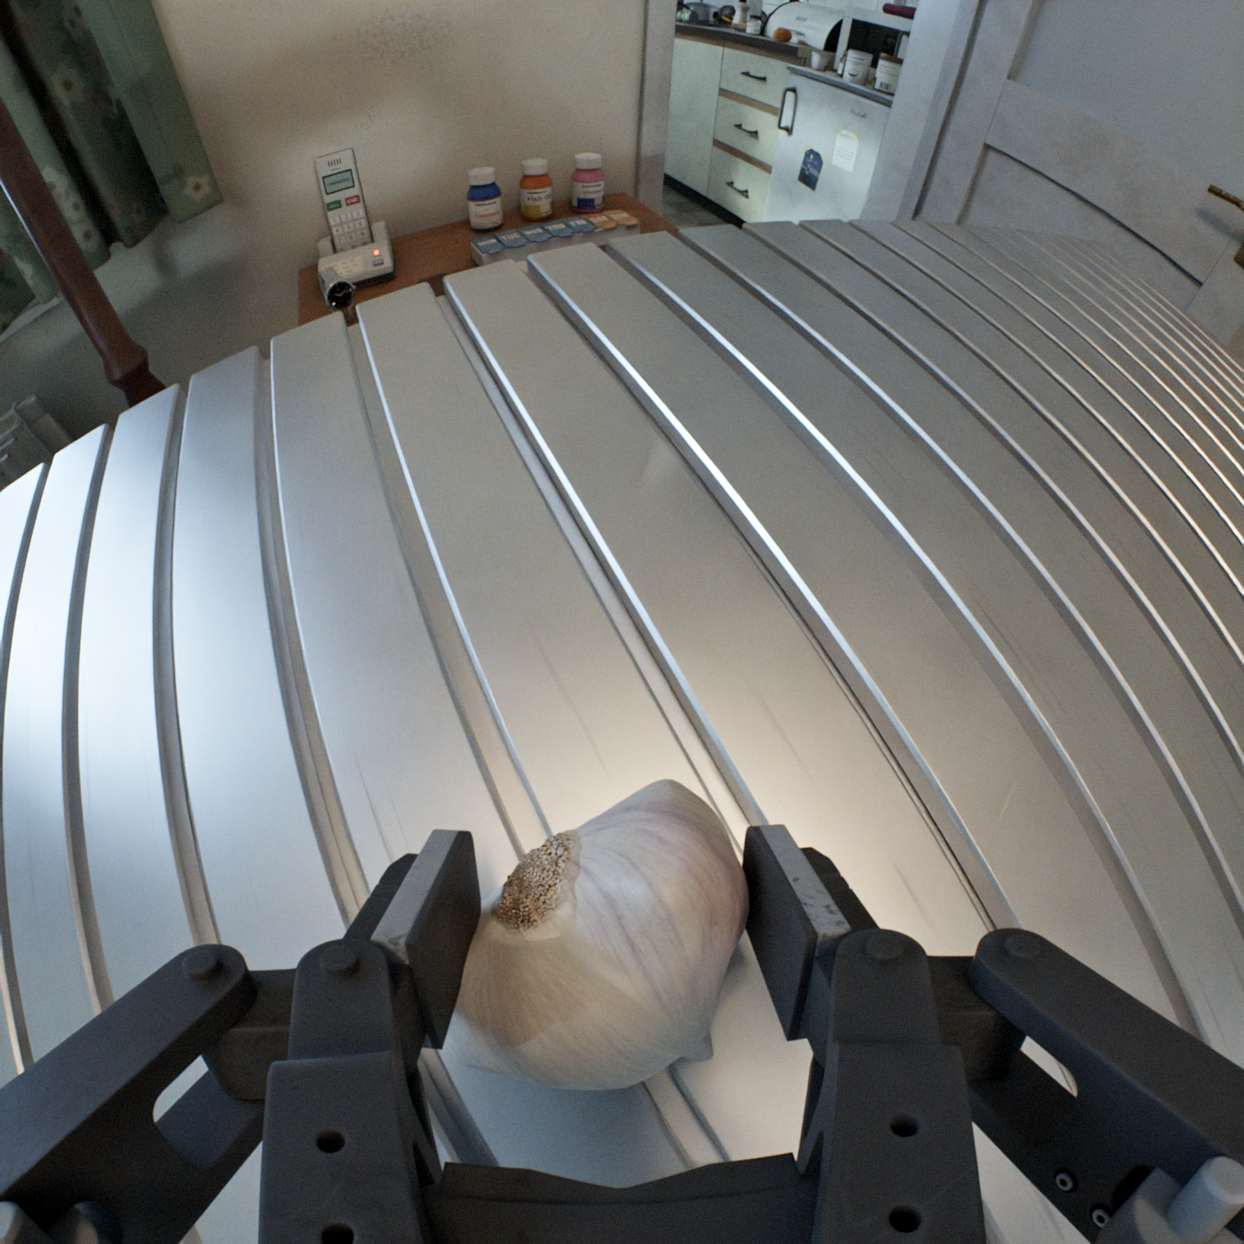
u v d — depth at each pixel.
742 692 0.160
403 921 0.069
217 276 0.633
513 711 0.154
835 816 0.143
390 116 0.568
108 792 0.130
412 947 0.065
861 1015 0.050
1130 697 0.164
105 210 0.397
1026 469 0.224
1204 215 0.515
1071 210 0.761
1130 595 0.192
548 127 0.686
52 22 0.180
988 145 0.829
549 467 0.206
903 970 0.057
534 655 0.163
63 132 0.292
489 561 0.178
